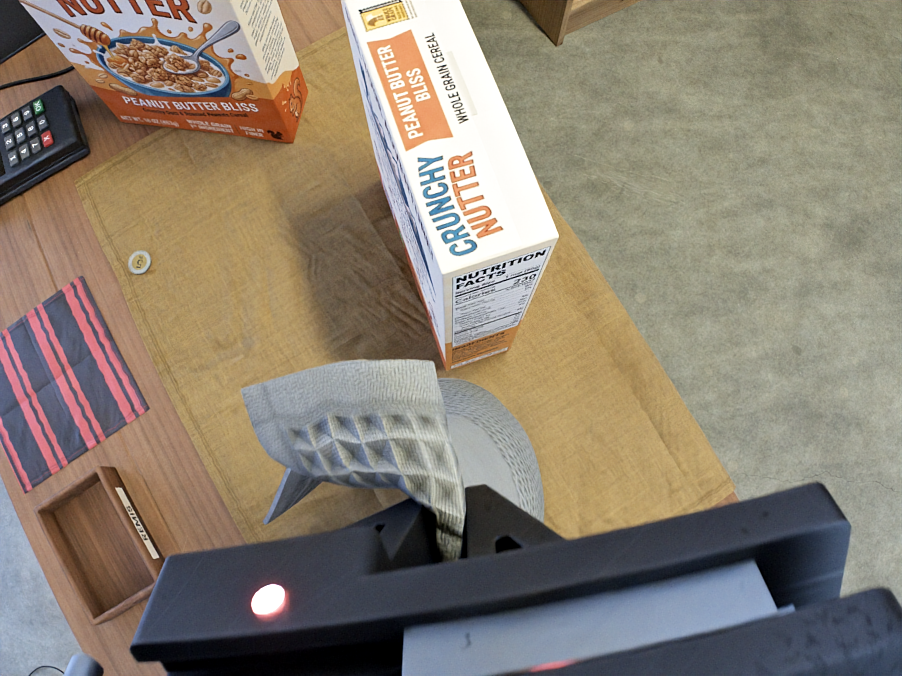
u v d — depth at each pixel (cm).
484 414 31.2
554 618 7.2
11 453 62.5
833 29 176.2
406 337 65.0
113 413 63.5
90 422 63.3
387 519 11.8
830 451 151.8
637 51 173.0
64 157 66.9
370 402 12.4
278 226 67.3
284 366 64.4
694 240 162.2
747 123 169.0
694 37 174.3
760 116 169.5
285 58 60.9
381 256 66.6
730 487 62.1
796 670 5.6
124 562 60.1
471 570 7.8
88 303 65.7
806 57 173.8
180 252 66.7
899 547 146.9
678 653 6.1
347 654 8.2
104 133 69.7
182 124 68.3
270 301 65.7
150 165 68.7
